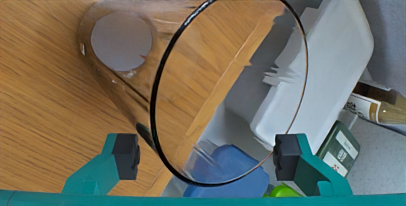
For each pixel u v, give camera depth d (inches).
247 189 18.32
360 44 18.40
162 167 12.50
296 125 17.00
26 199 4.90
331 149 20.41
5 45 8.18
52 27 8.73
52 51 8.93
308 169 5.91
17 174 9.37
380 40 21.98
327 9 15.43
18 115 8.91
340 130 20.36
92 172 5.79
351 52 18.06
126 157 6.24
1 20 7.94
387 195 4.81
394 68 24.03
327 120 18.72
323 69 16.90
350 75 18.74
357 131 37.61
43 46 8.75
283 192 20.44
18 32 8.27
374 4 18.99
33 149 9.44
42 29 8.60
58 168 10.08
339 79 18.14
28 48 8.54
